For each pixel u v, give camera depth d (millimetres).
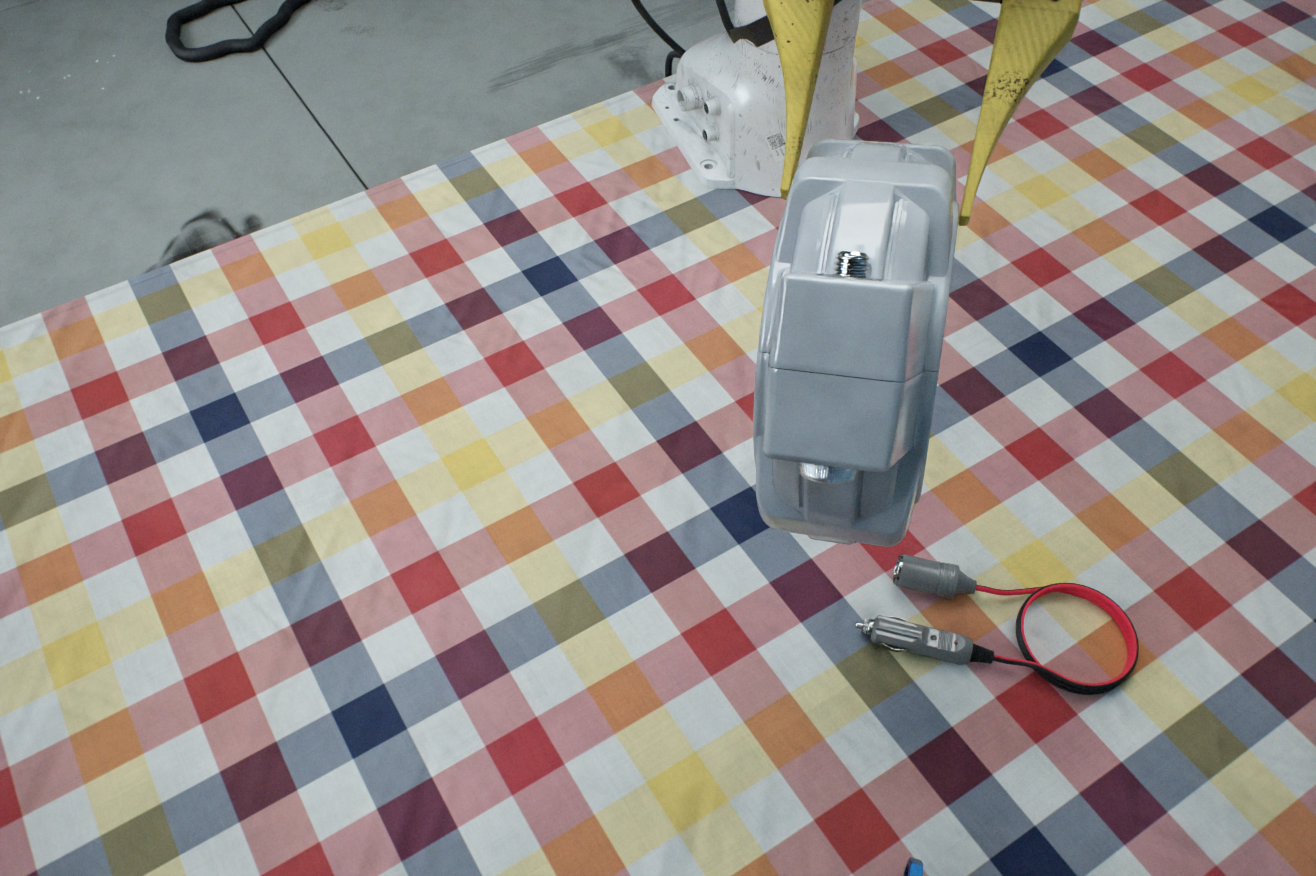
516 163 1061
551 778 685
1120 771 686
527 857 655
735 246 986
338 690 722
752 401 874
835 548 789
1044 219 1007
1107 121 1097
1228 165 1054
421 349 911
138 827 668
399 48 2649
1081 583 770
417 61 2614
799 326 373
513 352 908
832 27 910
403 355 906
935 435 852
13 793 681
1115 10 1222
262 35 2639
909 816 669
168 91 2544
